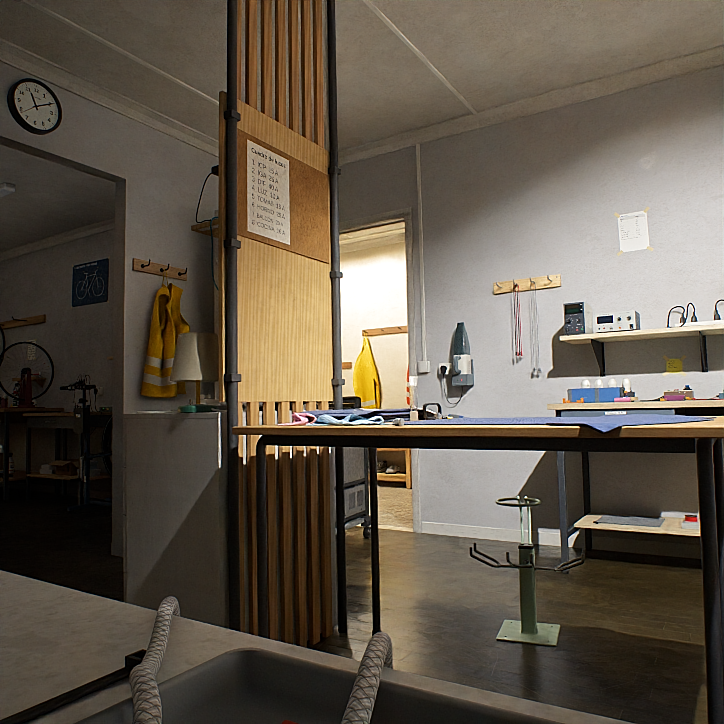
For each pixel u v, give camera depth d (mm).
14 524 4376
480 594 2585
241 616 1792
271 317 1990
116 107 3478
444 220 3914
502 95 3554
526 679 1768
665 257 3208
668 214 3210
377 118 3820
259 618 1648
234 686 139
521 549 2136
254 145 1959
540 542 3473
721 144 3090
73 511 4926
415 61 3182
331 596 2176
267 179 2005
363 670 119
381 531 3943
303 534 2063
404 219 4072
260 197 1970
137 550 1958
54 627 196
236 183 1840
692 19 2834
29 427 5595
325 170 2305
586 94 3453
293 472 2063
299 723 129
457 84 3423
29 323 6426
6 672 162
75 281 6045
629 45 3052
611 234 3362
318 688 131
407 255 4031
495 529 3618
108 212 5505
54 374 6158
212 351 1890
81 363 5918
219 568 1762
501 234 3704
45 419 5459
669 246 3200
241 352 1862
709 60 3115
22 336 6526
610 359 3331
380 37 2964
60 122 3144
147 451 1956
